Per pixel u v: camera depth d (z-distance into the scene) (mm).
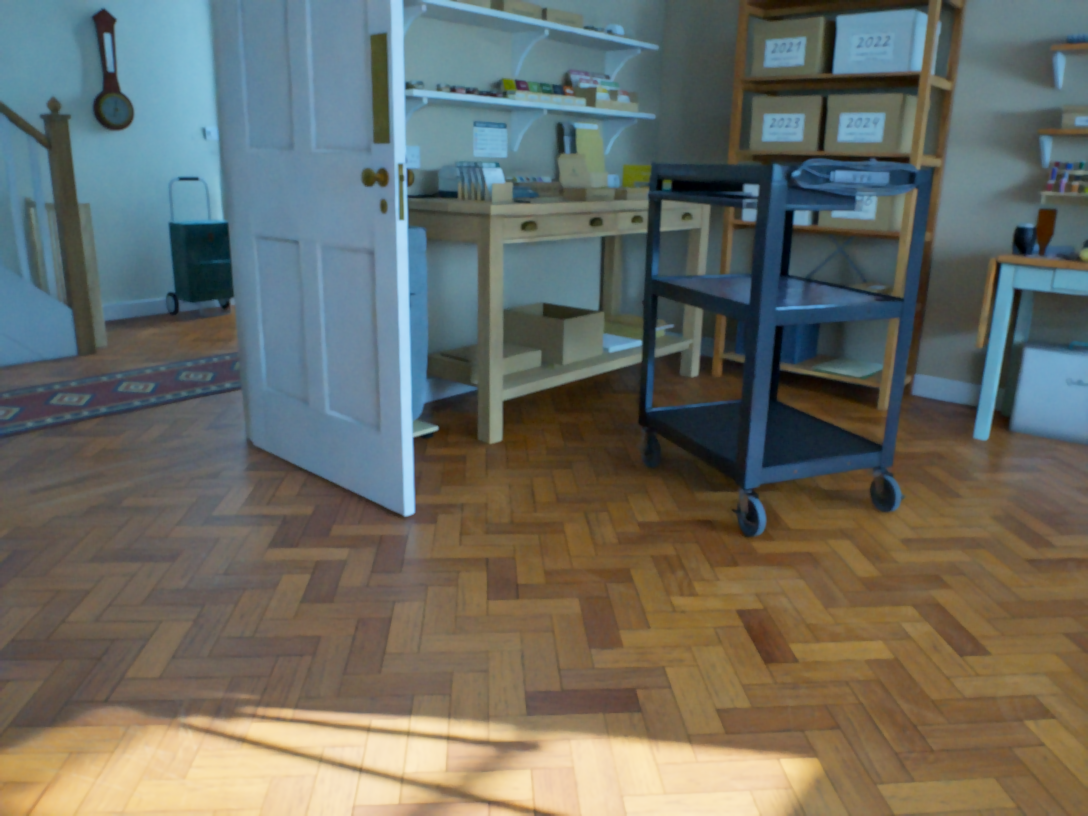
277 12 2500
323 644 1858
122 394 3726
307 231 2590
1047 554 2377
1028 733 1608
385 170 2266
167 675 1728
